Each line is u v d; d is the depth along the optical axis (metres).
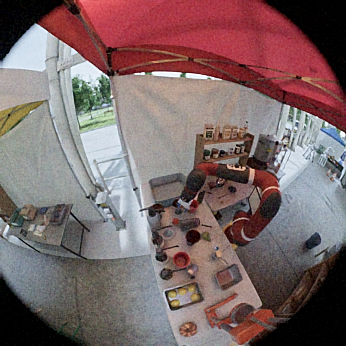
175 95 0.967
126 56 0.637
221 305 0.293
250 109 1.235
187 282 0.482
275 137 1.243
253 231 0.412
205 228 0.808
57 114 1.064
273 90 1.064
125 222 1.688
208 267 0.549
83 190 1.243
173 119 1.157
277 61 0.468
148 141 1.207
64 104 1.120
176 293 0.414
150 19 0.321
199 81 0.938
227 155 1.255
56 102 0.968
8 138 0.483
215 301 0.336
